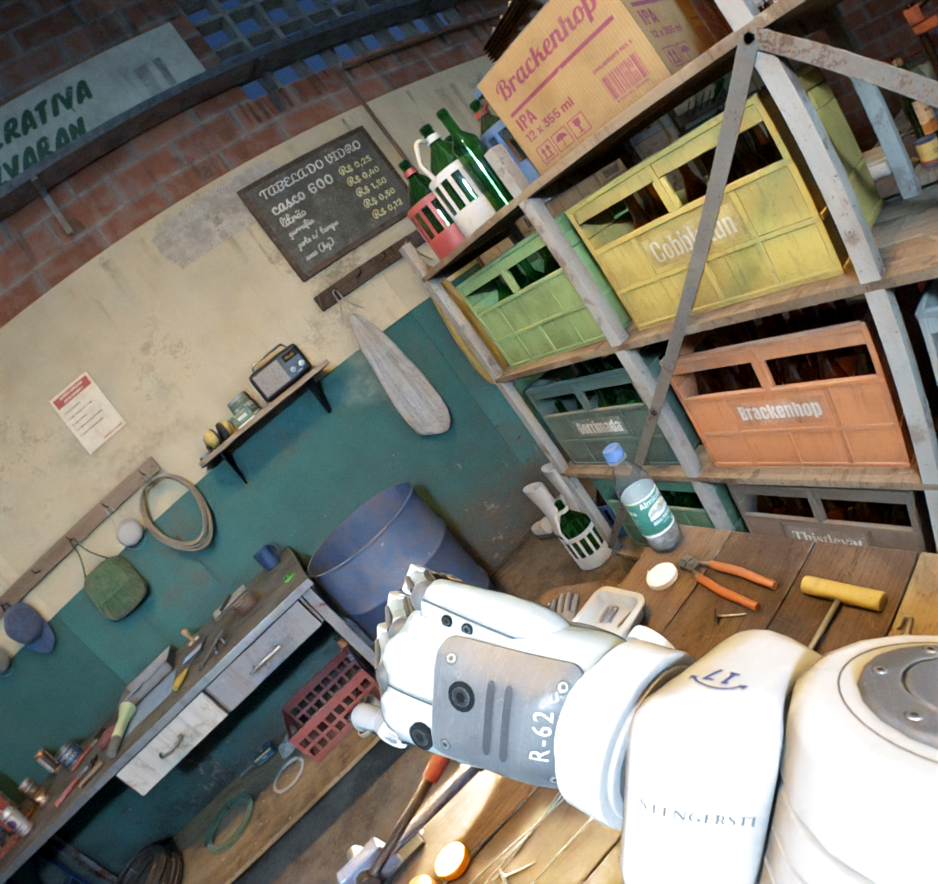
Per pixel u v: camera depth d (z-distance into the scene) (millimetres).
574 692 111
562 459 1872
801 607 585
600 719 97
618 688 100
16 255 1714
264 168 2211
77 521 1858
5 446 1711
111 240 1914
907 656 72
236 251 2172
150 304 2000
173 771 1995
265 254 2235
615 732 95
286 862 1739
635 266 1072
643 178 901
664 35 731
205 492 2124
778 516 1269
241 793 1920
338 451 2409
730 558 741
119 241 1920
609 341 1223
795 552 662
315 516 2356
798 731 66
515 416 2856
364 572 1797
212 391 2139
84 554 1869
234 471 2185
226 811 1879
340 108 2391
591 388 1488
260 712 2206
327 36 2224
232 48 2156
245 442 2208
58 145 1754
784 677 82
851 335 792
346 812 1829
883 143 779
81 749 1661
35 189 1673
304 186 2289
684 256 962
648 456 1508
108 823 1827
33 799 1382
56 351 1811
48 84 1698
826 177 613
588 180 3116
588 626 131
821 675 75
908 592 492
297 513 2317
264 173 2212
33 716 1715
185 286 2070
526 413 1802
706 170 3656
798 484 1062
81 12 1734
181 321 2067
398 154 2533
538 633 126
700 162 3642
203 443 2122
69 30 1719
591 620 810
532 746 112
